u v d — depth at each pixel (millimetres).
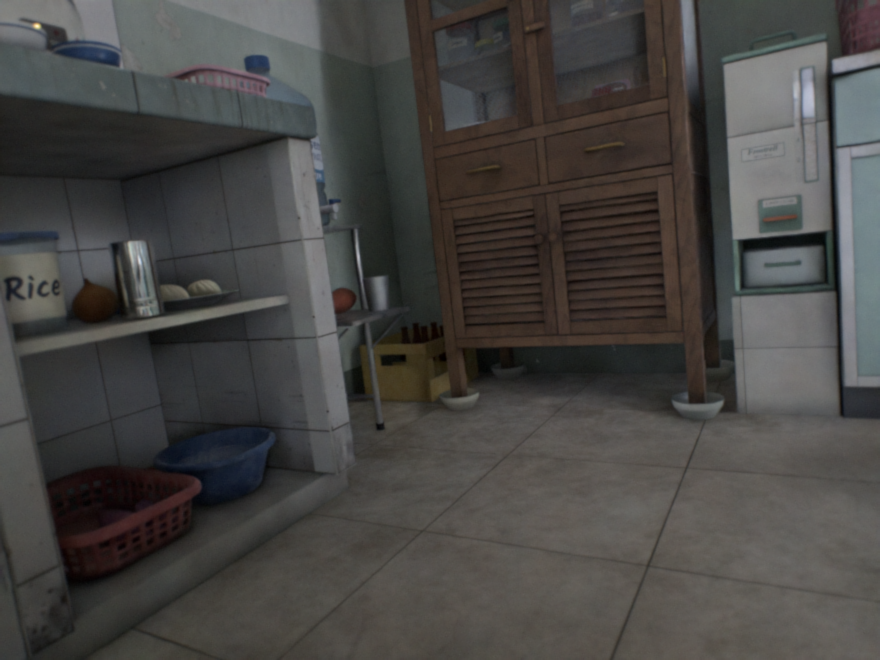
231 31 1802
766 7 1743
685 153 1472
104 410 1423
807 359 1460
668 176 1500
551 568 943
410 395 2080
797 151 1414
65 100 811
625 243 1581
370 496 1310
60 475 1333
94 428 1401
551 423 1661
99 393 1414
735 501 1089
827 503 1042
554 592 879
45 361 1315
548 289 1703
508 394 2025
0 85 743
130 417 1477
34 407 1293
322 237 1276
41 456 1301
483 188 1747
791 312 1459
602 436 1510
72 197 1377
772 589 826
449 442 1605
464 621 837
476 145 1736
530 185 1677
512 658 752
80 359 1379
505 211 1727
